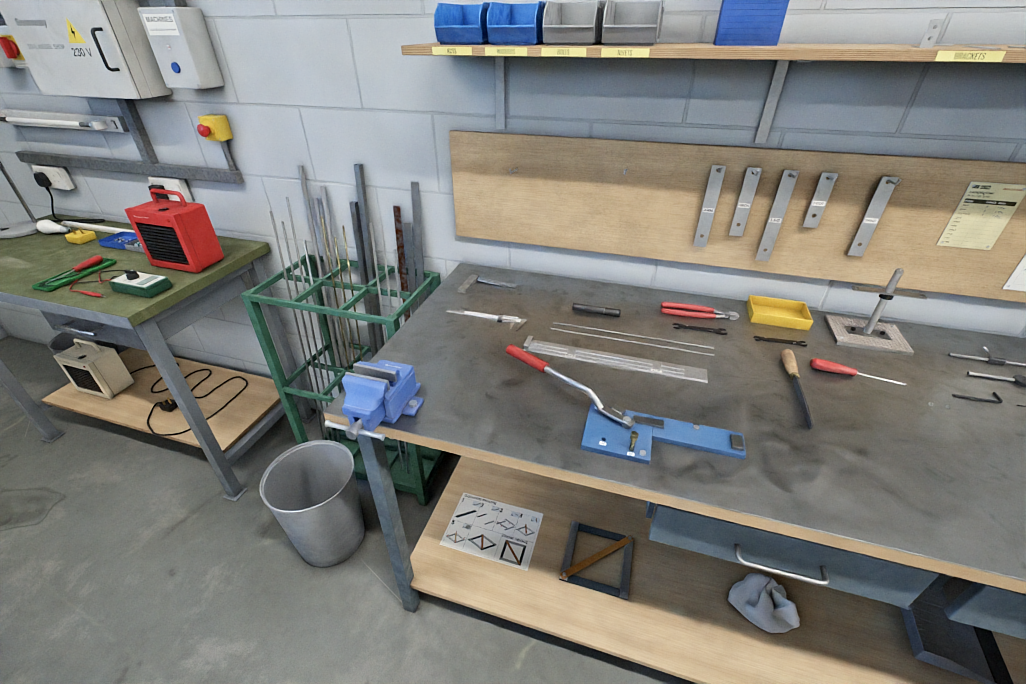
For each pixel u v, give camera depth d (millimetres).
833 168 1066
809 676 1187
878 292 1088
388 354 1108
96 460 1993
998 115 948
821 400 966
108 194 1864
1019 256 1051
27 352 2654
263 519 1751
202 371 2183
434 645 1394
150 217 1432
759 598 1332
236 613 1472
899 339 1130
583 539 1505
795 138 1073
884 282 1165
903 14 910
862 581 799
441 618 1457
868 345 1110
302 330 1962
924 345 1127
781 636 1265
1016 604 726
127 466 1965
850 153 1045
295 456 1588
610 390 996
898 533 715
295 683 1315
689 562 1439
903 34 925
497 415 934
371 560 1615
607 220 1291
